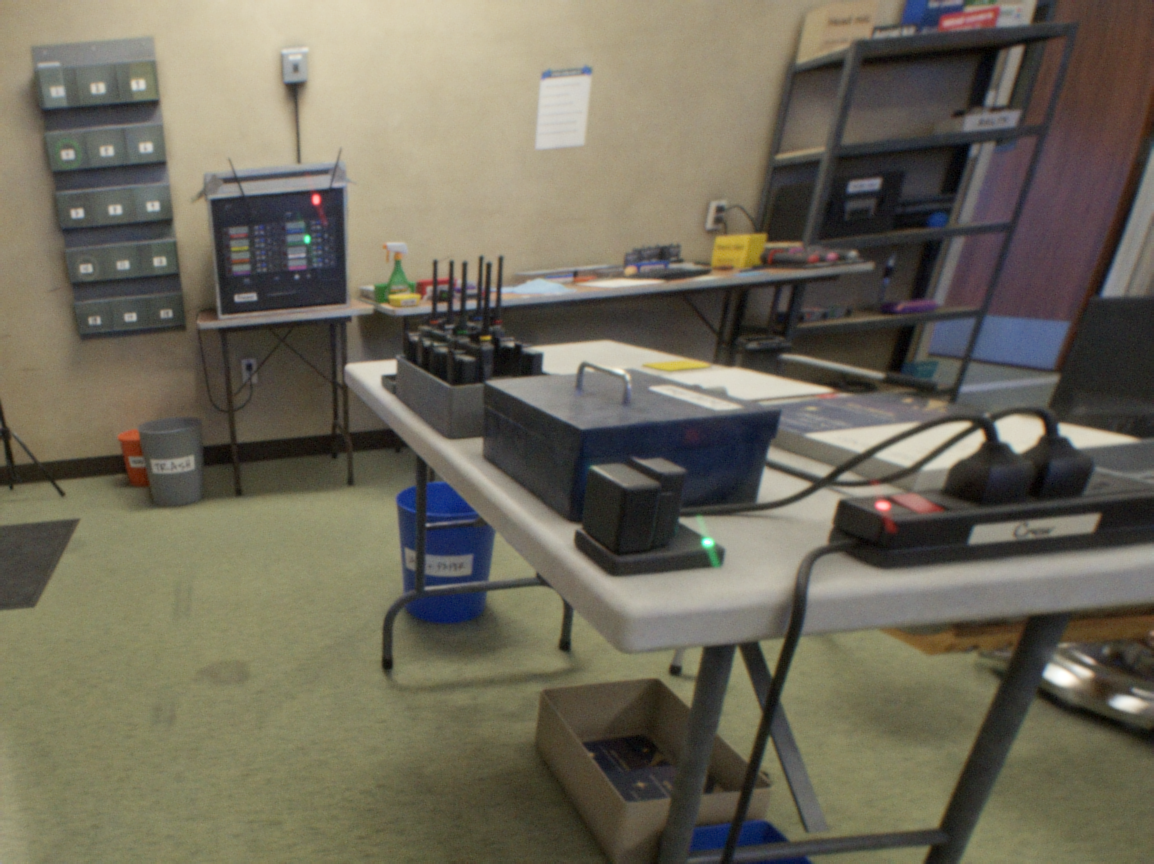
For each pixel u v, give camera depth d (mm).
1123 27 3471
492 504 772
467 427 963
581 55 3050
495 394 826
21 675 1958
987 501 533
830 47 2979
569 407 706
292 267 2855
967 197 3361
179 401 3557
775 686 542
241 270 2850
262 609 2196
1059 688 1479
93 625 2191
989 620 1272
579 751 1306
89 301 3295
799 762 815
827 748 1441
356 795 1432
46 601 2375
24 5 2875
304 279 2879
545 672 1765
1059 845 1194
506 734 1563
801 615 516
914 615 537
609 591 551
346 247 2813
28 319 3360
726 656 649
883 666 1673
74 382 3491
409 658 1876
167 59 2973
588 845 1268
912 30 2979
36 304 3335
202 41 2955
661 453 646
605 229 3336
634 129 3174
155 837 1372
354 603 2182
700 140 3208
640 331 3537
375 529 2712
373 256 3330
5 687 1908
